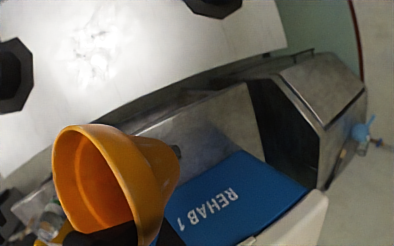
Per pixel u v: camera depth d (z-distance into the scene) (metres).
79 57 0.288
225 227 0.297
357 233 0.373
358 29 0.513
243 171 0.430
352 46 0.601
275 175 0.367
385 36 0.392
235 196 0.363
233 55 0.427
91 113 0.336
